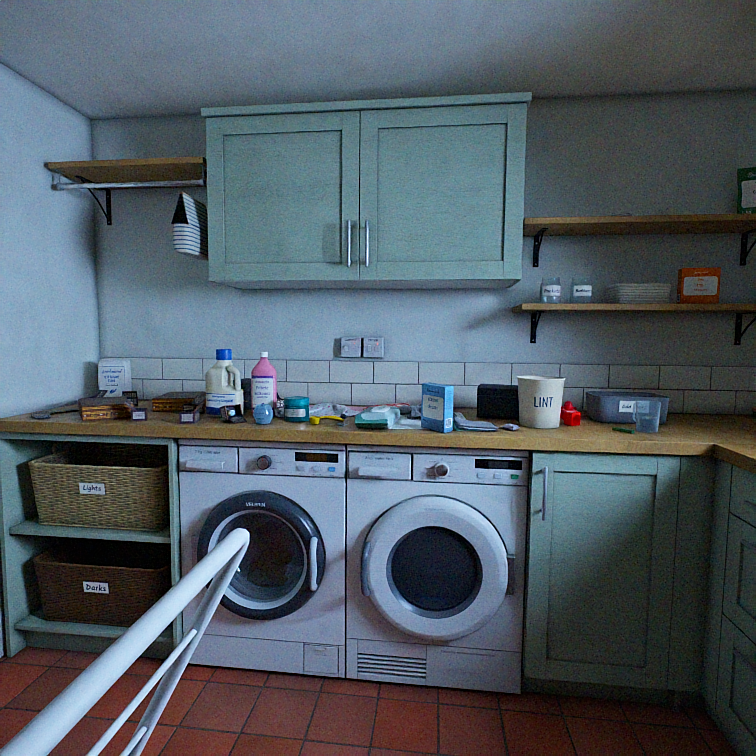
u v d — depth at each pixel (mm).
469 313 2116
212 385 1820
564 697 1651
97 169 1987
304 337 2211
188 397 1991
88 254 2248
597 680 1572
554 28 1556
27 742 208
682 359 2028
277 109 1822
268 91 1971
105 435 1712
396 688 1686
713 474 1482
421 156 1796
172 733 1489
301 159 1849
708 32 1569
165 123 2208
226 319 2247
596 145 2002
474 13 1487
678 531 1507
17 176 1861
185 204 1860
